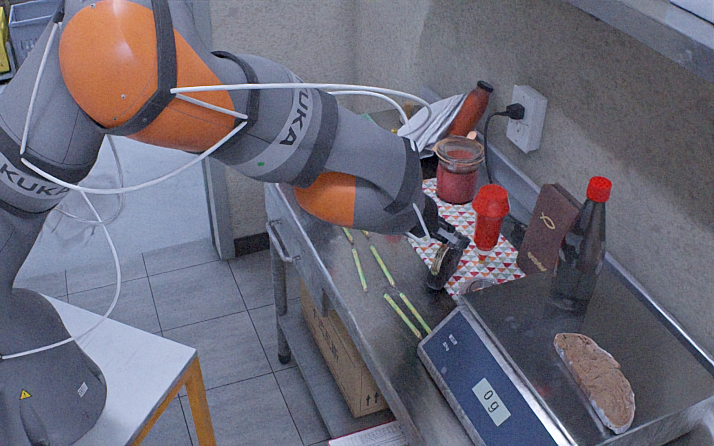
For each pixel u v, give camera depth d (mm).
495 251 1334
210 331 2268
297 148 786
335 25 2178
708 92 944
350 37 2223
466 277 1272
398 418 1054
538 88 1352
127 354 1197
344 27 2194
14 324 901
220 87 608
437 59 1728
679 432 958
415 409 1034
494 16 1437
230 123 698
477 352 1021
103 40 583
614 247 1237
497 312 1046
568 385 929
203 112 656
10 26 3683
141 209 2820
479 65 1544
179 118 641
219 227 2467
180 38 626
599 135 1209
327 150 804
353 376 1640
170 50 608
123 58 584
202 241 2653
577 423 876
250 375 2119
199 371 1241
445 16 1636
